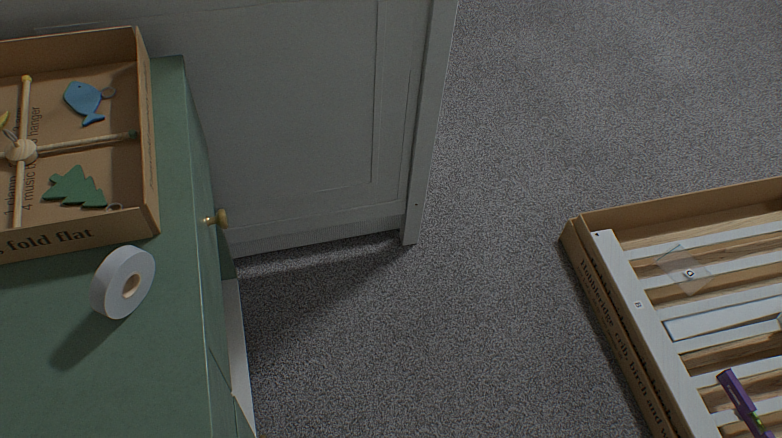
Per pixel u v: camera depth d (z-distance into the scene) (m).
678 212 1.643
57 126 0.793
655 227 1.657
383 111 1.171
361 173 1.314
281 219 1.381
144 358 0.627
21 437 0.577
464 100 1.912
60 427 0.584
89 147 0.776
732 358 1.439
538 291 1.539
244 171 1.217
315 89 1.082
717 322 1.424
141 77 0.779
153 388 0.610
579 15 2.188
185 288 0.674
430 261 1.572
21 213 0.708
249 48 0.975
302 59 1.020
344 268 1.547
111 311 0.615
